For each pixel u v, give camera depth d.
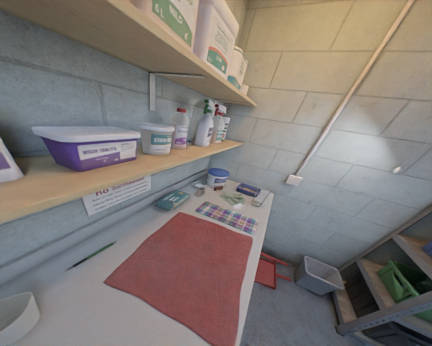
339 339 0.934
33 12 0.225
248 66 0.895
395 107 0.718
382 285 0.899
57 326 0.329
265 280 1.215
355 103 0.770
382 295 0.840
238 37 0.841
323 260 1.247
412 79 0.661
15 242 0.382
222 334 0.356
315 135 0.900
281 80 0.857
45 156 0.344
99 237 0.557
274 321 0.970
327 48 0.729
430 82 0.645
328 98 0.805
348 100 0.776
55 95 0.328
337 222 1.065
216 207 0.855
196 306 0.401
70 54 0.320
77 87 0.353
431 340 0.832
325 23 0.698
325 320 1.019
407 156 0.772
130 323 0.352
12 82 0.273
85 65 0.348
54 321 0.336
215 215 0.784
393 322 0.998
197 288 0.443
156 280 0.446
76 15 0.214
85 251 0.499
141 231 0.614
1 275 0.374
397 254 0.989
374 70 0.696
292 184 1.051
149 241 0.571
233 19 0.459
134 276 0.447
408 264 0.986
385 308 0.779
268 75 0.873
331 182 0.972
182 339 0.340
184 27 0.336
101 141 0.301
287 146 0.992
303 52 0.770
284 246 1.357
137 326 0.349
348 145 0.854
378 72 0.694
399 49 0.642
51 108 0.331
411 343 0.795
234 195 1.002
